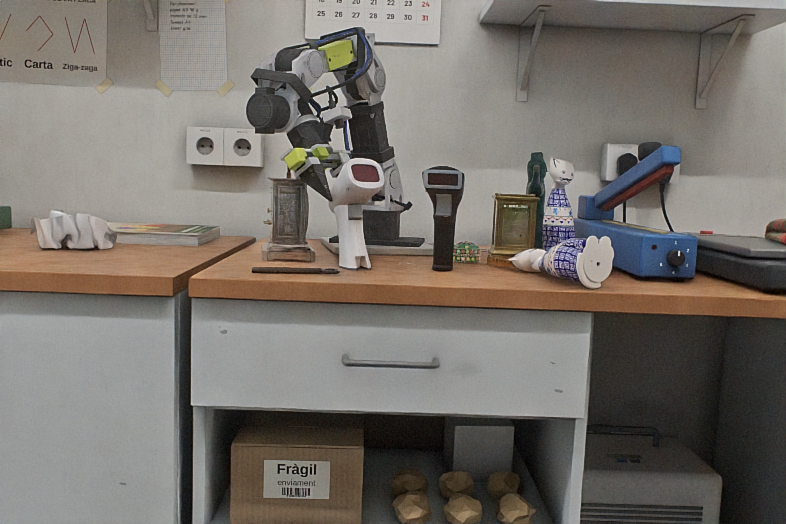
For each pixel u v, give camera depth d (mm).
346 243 1153
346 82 1182
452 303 1006
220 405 1030
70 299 1009
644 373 1720
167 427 1033
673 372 1721
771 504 1470
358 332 1021
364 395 1032
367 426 1435
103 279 995
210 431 1089
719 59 1550
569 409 1039
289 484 1100
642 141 1657
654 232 1181
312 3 1604
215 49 1618
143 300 1011
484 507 1198
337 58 1248
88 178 1647
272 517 1105
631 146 1614
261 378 1027
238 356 1022
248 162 1605
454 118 1644
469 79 1635
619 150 1615
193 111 1634
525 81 1609
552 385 1034
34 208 1653
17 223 1657
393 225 1432
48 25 1606
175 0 1604
